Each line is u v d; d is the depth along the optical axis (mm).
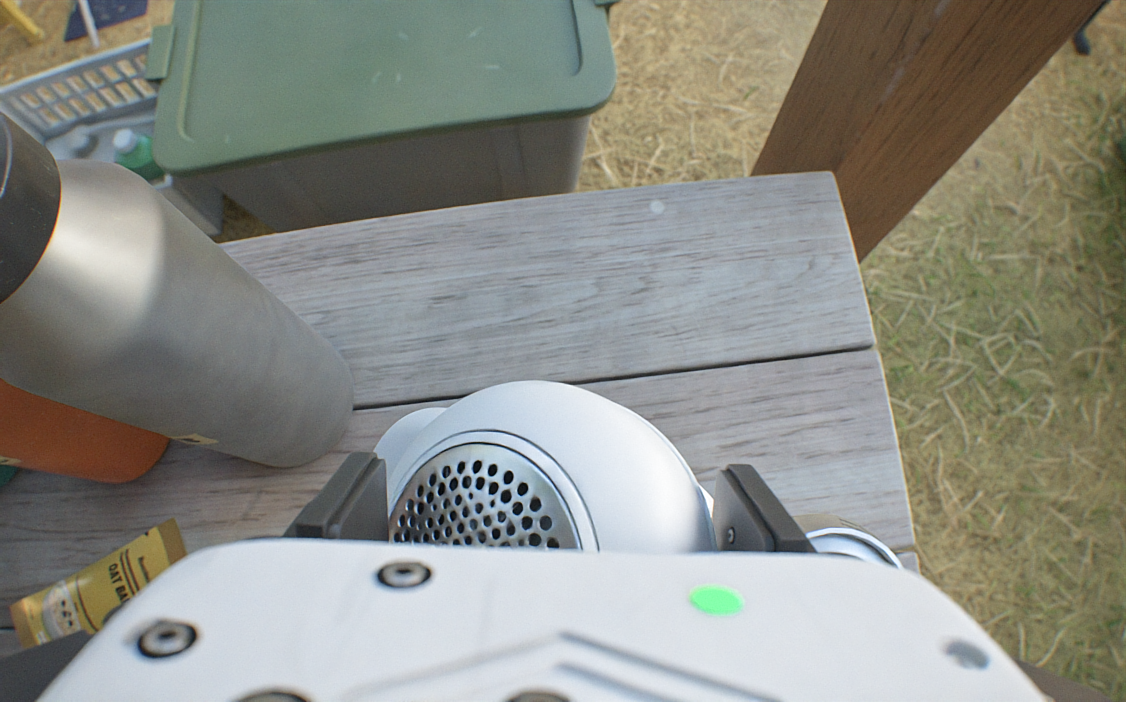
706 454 342
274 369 256
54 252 149
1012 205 1006
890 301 983
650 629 66
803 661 61
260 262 376
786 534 114
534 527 134
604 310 362
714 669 59
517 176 925
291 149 739
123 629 62
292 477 346
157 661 57
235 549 79
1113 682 829
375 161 835
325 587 71
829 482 336
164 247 177
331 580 73
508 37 771
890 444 339
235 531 340
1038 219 1014
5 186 126
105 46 1167
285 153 744
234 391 234
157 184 882
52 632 317
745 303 360
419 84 759
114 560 326
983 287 988
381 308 366
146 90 1129
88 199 159
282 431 287
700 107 1074
